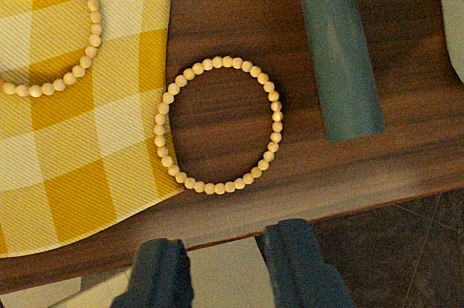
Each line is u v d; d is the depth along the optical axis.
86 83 0.205
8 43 0.195
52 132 0.201
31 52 0.198
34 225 0.200
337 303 0.075
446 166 0.266
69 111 0.203
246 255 0.431
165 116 0.210
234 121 0.227
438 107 0.263
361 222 1.404
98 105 0.207
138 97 0.211
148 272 0.093
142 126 0.212
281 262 0.090
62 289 1.140
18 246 0.198
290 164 0.237
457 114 0.267
